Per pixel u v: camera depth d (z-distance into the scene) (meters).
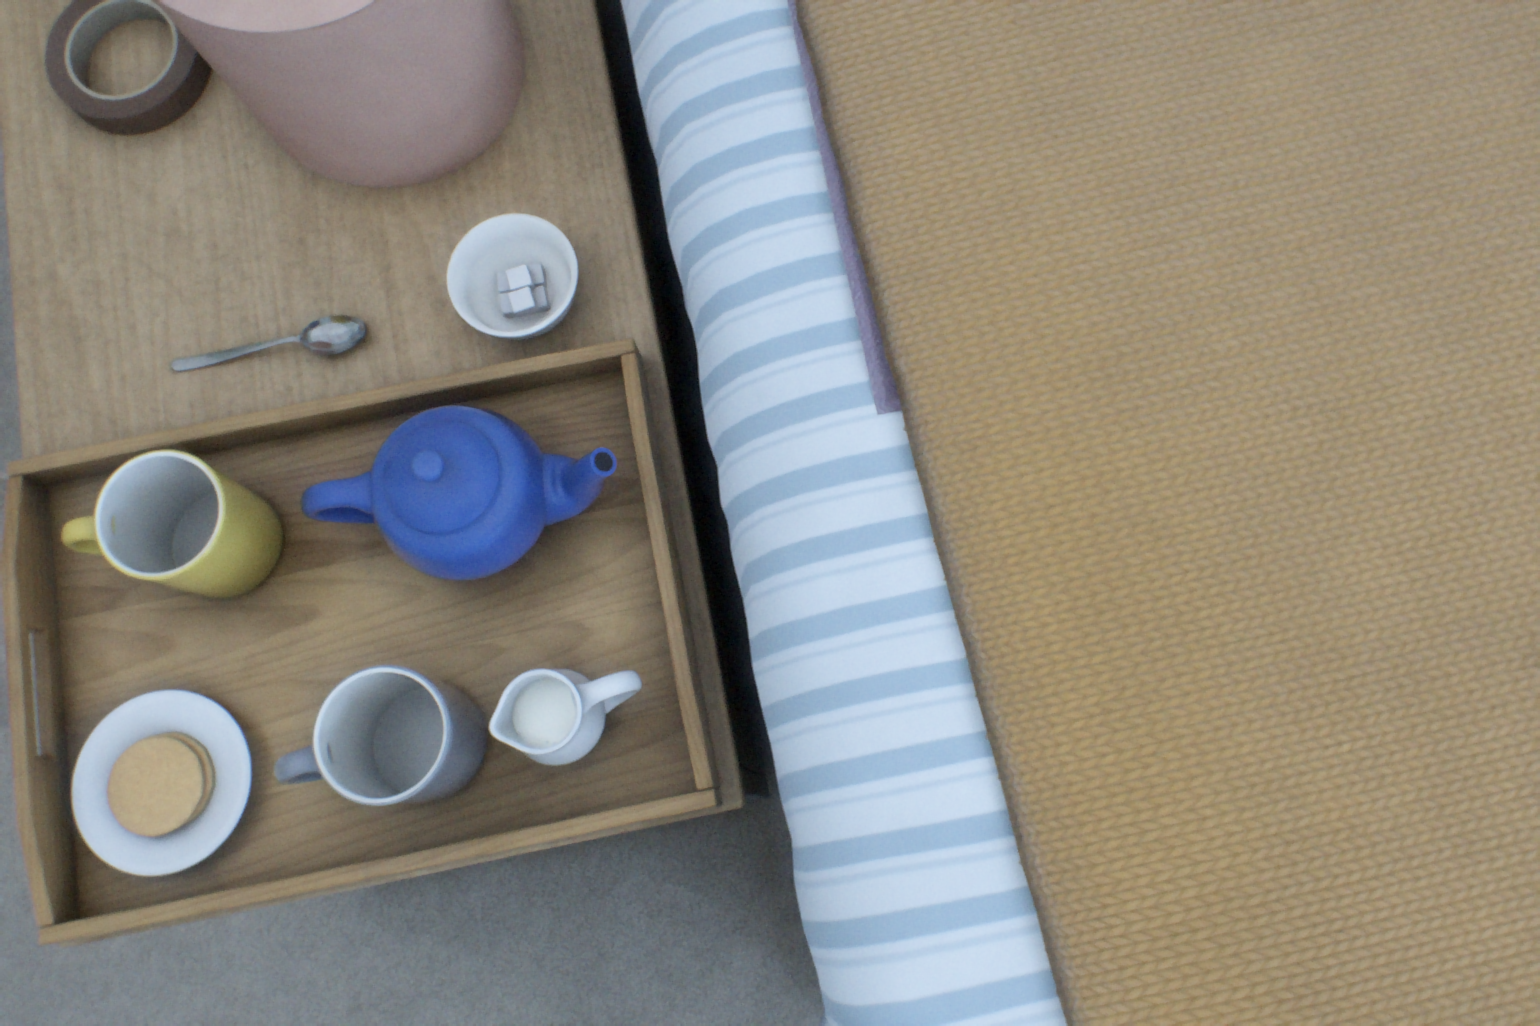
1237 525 0.728
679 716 0.894
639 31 0.889
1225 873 0.691
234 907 0.863
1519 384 0.735
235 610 0.924
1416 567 0.721
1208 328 0.747
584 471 0.846
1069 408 0.743
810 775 0.752
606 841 1.326
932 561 0.749
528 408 0.946
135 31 1.037
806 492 0.768
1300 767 0.701
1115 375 0.744
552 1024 1.291
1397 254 0.751
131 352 0.979
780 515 0.774
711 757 0.873
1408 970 0.677
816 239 0.798
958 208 0.772
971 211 0.771
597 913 1.312
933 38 0.795
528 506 0.856
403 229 0.991
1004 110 0.781
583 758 0.891
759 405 0.792
